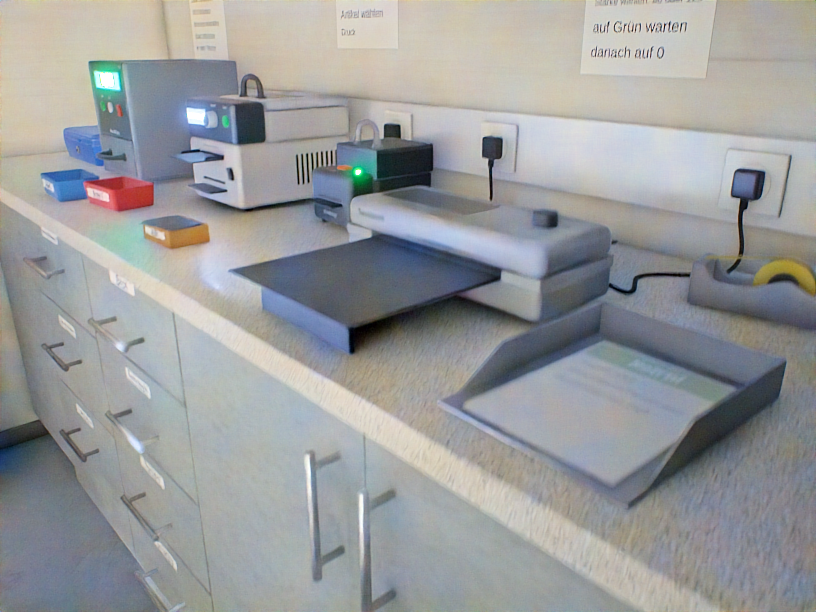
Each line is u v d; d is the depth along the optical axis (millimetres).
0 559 1727
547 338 713
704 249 1029
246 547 1042
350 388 662
